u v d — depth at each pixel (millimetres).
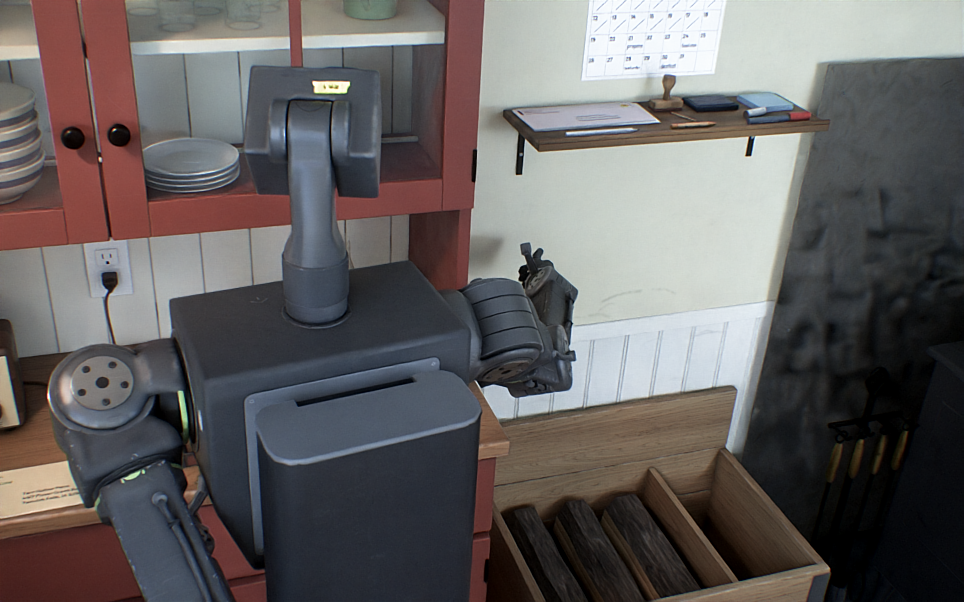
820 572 2098
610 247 2097
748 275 2251
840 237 2241
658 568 2157
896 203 2246
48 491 1482
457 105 1480
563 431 2251
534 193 1979
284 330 995
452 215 1626
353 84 951
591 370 2239
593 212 2044
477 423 927
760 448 2488
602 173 2007
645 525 2263
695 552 2217
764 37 1975
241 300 1041
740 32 1953
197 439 996
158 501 928
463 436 919
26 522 1435
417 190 1525
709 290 2237
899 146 2171
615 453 2334
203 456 988
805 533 2703
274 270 1854
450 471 932
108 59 1299
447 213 1651
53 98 1300
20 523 1432
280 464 858
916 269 2363
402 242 1909
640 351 2258
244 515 1000
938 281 2405
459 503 956
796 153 2134
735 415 2451
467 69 1459
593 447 2303
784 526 2211
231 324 1000
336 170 956
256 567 1038
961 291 2447
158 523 927
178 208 1422
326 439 879
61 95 1302
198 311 1018
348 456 873
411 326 1014
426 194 1533
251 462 972
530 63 1847
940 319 2470
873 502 2732
